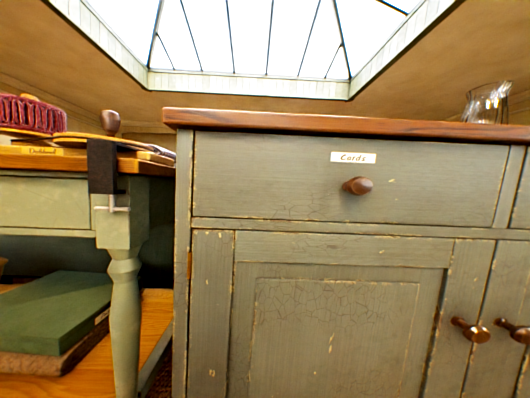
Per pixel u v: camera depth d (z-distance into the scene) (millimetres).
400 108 3168
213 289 252
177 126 220
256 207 239
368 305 262
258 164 233
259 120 211
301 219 242
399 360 273
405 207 243
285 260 249
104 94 3109
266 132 229
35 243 750
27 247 750
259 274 258
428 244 250
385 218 244
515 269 256
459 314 263
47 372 344
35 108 273
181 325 258
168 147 5121
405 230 247
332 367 273
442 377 275
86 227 263
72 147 285
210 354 264
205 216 248
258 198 238
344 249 249
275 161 233
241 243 245
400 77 2307
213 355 264
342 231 246
